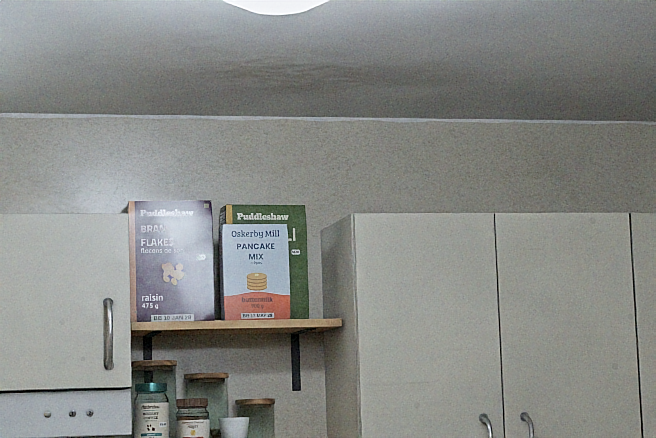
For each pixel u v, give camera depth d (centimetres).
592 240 346.4
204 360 355.5
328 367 357.5
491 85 340.0
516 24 287.2
